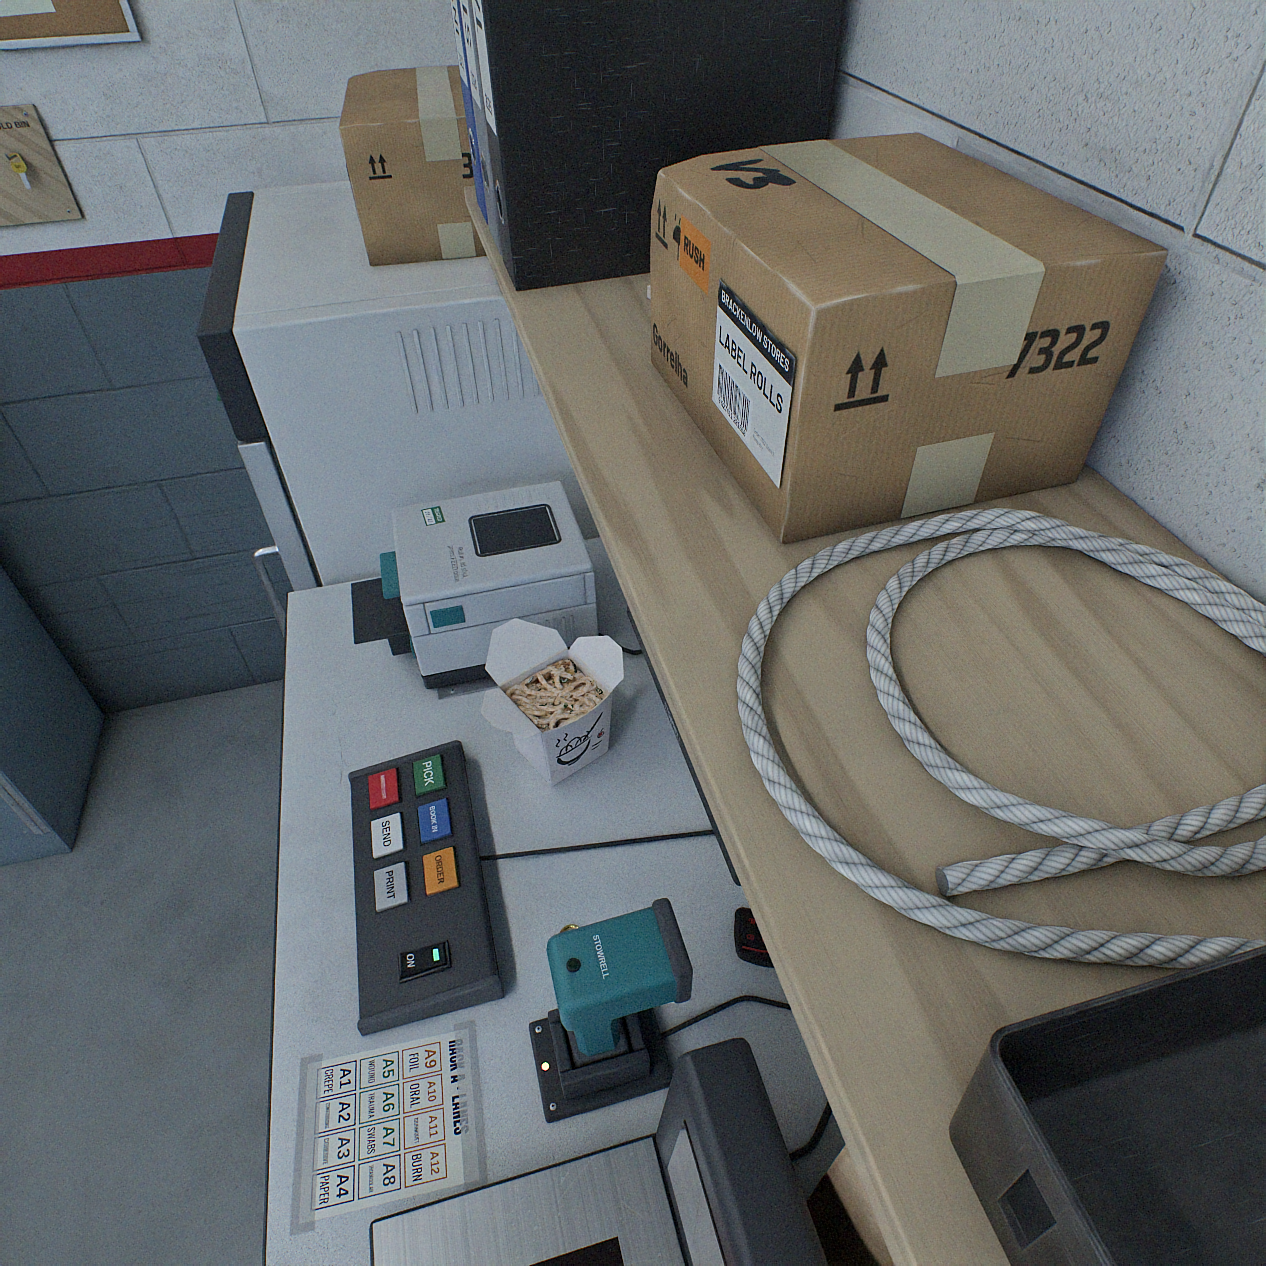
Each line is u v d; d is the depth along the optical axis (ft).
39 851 6.537
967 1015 0.957
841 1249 2.079
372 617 3.711
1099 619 1.419
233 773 7.142
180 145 5.010
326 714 3.661
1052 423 1.570
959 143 1.962
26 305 5.350
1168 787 1.174
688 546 1.582
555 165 2.261
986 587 1.483
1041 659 1.355
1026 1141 0.694
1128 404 1.635
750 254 1.427
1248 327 1.369
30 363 5.577
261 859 6.542
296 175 5.264
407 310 3.682
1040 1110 0.874
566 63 2.115
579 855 3.140
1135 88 1.485
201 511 6.587
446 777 3.273
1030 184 1.640
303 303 3.724
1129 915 1.040
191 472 6.358
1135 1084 0.890
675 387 1.962
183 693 7.724
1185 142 1.413
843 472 1.498
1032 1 1.670
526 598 3.528
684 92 2.239
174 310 5.592
